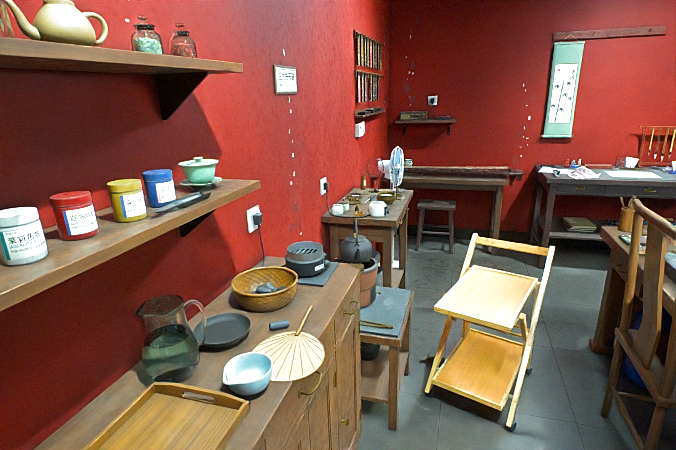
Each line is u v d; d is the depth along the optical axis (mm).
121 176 910
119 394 884
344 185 2645
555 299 2922
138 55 703
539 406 1946
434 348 2415
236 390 838
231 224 1364
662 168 3345
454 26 3599
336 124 2399
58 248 642
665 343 1638
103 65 690
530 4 3383
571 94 3459
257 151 1504
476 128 3803
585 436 1768
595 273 3303
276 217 1696
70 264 582
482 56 3606
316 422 1131
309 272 1383
